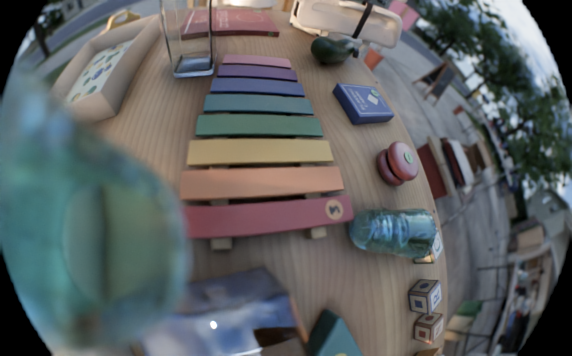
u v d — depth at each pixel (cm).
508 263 175.2
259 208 12.4
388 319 12.6
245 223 11.8
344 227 15.7
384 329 12.0
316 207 13.6
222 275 11.6
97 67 14.2
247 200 14.5
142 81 16.4
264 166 16.1
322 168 15.1
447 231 119.7
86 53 12.8
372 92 23.5
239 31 24.2
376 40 22.5
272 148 14.6
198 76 18.7
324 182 14.6
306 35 31.1
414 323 12.5
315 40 21.1
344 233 15.5
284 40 27.4
